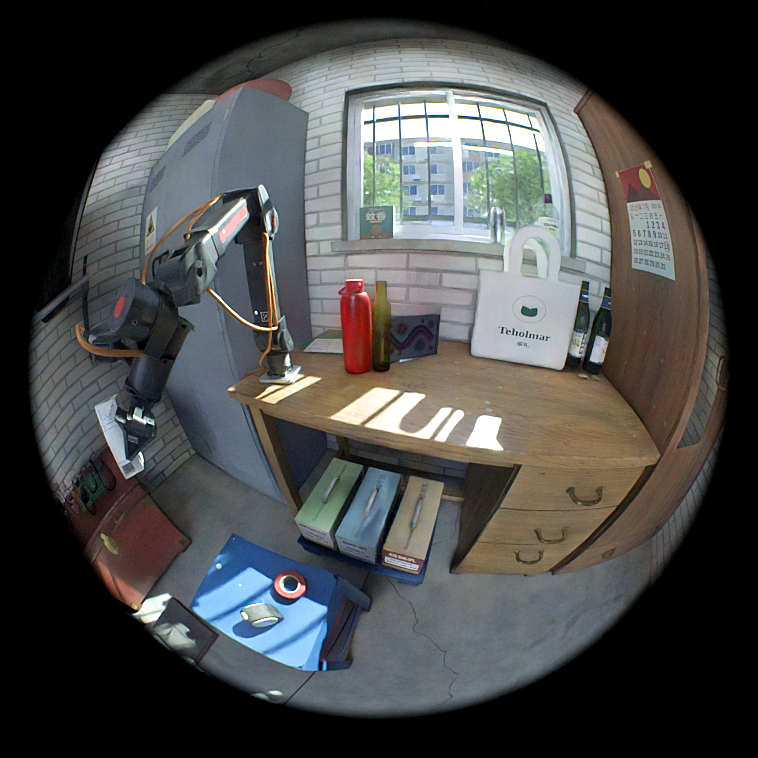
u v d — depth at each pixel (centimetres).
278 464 67.1
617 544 35.3
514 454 34.4
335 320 101.8
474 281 77.3
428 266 80.4
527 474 37.4
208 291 29.5
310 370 63.1
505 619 42.8
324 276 94.9
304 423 54.8
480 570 58.5
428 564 74.1
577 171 43.4
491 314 64.5
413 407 47.4
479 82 34.4
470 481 87.1
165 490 90.0
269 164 57.4
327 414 45.2
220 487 103.0
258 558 35.7
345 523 68.8
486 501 54.3
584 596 32.5
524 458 34.1
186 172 42.8
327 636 24.6
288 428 97.2
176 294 19.9
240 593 26.6
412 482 85.0
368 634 45.9
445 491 94.3
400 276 85.4
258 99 34.1
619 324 52.2
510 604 49.1
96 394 54.7
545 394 50.0
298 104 59.1
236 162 45.1
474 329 68.8
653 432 29.3
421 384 55.9
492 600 53.6
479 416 43.9
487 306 63.9
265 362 79.8
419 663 30.7
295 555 76.2
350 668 28.5
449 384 55.7
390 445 48.7
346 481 85.7
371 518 70.8
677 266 14.4
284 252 78.7
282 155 60.8
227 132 34.9
